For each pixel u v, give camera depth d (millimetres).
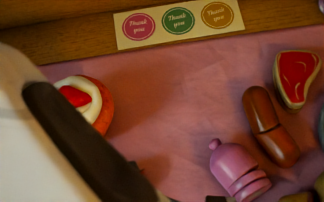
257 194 481
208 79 557
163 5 603
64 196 68
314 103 535
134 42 583
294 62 534
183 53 573
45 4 574
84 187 70
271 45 570
